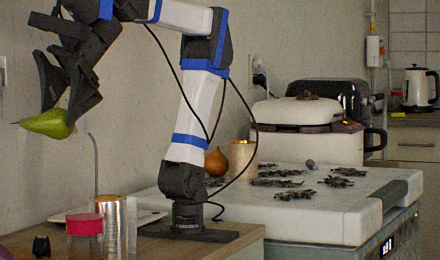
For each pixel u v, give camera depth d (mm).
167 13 1763
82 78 1591
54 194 2087
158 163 2545
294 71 3536
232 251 1826
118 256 1584
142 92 2447
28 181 1993
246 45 3090
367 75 4515
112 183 2322
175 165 1861
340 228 1987
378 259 2142
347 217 1978
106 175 2293
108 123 2293
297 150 2805
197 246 1792
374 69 4451
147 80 2470
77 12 1608
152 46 2488
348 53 4199
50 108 1661
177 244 1810
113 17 1654
